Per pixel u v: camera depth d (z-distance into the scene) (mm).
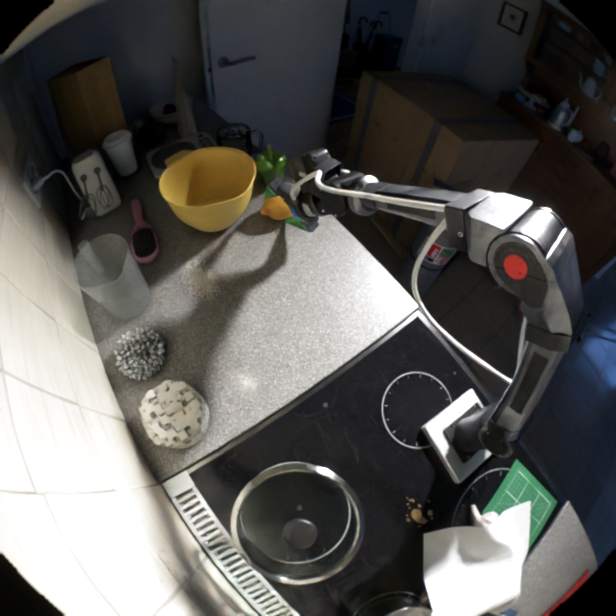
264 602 348
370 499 436
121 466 343
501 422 331
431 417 510
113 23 663
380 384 536
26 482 148
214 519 402
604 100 994
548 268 195
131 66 888
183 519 421
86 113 592
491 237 232
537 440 1323
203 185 704
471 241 253
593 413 1391
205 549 374
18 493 128
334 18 1116
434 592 318
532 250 202
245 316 585
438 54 1789
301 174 458
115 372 506
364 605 336
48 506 157
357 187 380
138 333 518
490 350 1584
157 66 964
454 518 417
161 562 253
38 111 605
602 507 1033
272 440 477
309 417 501
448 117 1153
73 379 354
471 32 1682
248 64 1042
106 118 668
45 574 85
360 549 392
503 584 285
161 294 594
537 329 239
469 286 1791
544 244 202
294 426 491
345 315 601
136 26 742
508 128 1230
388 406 517
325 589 353
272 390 521
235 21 825
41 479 171
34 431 203
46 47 528
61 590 85
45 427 227
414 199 312
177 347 543
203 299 596
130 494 314
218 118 945
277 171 704
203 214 571
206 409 475
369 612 312
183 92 737
